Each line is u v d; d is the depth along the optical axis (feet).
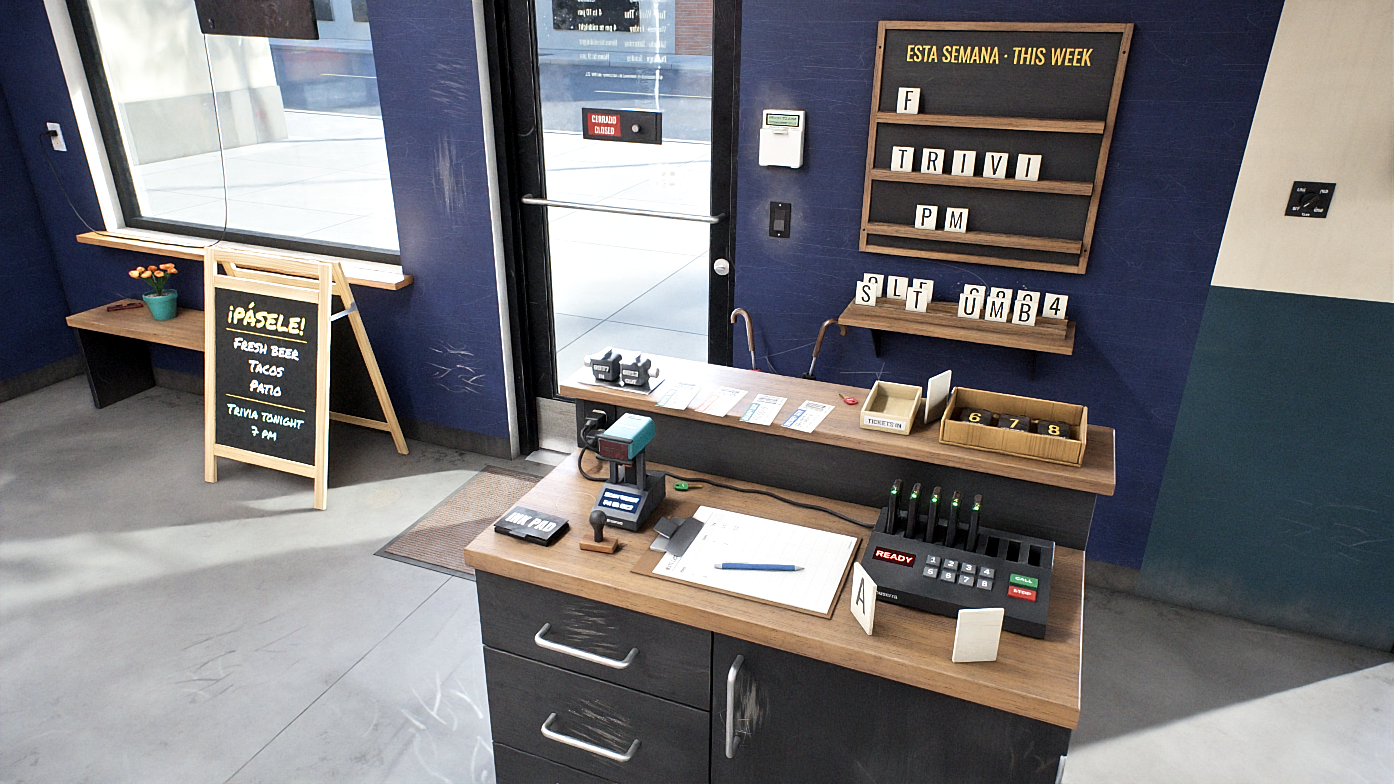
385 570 10.290
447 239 11.636
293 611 9.633
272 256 11.152
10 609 9.689
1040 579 4.518
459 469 12.396
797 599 4.554
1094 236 8.774
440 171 11.291
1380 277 8.064
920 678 4.172
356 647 9.119
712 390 5.727
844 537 5.062
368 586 10.022
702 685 4.784
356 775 7.679
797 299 10.146
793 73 9.255
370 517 11.292
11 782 7.660
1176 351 8.886
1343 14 7.500
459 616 9.555
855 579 4.398
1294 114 7.855
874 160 9.227
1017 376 9.548
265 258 11.168
